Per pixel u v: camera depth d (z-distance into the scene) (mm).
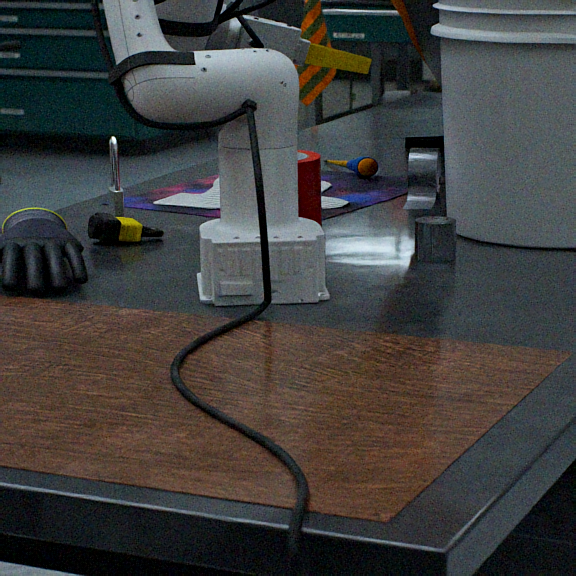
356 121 3021
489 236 1983
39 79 7104
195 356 1527
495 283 1793
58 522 1197
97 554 1312
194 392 1419
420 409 1365
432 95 3374
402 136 2836
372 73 4938
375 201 2257
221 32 1974
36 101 7141
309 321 1647
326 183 2377
